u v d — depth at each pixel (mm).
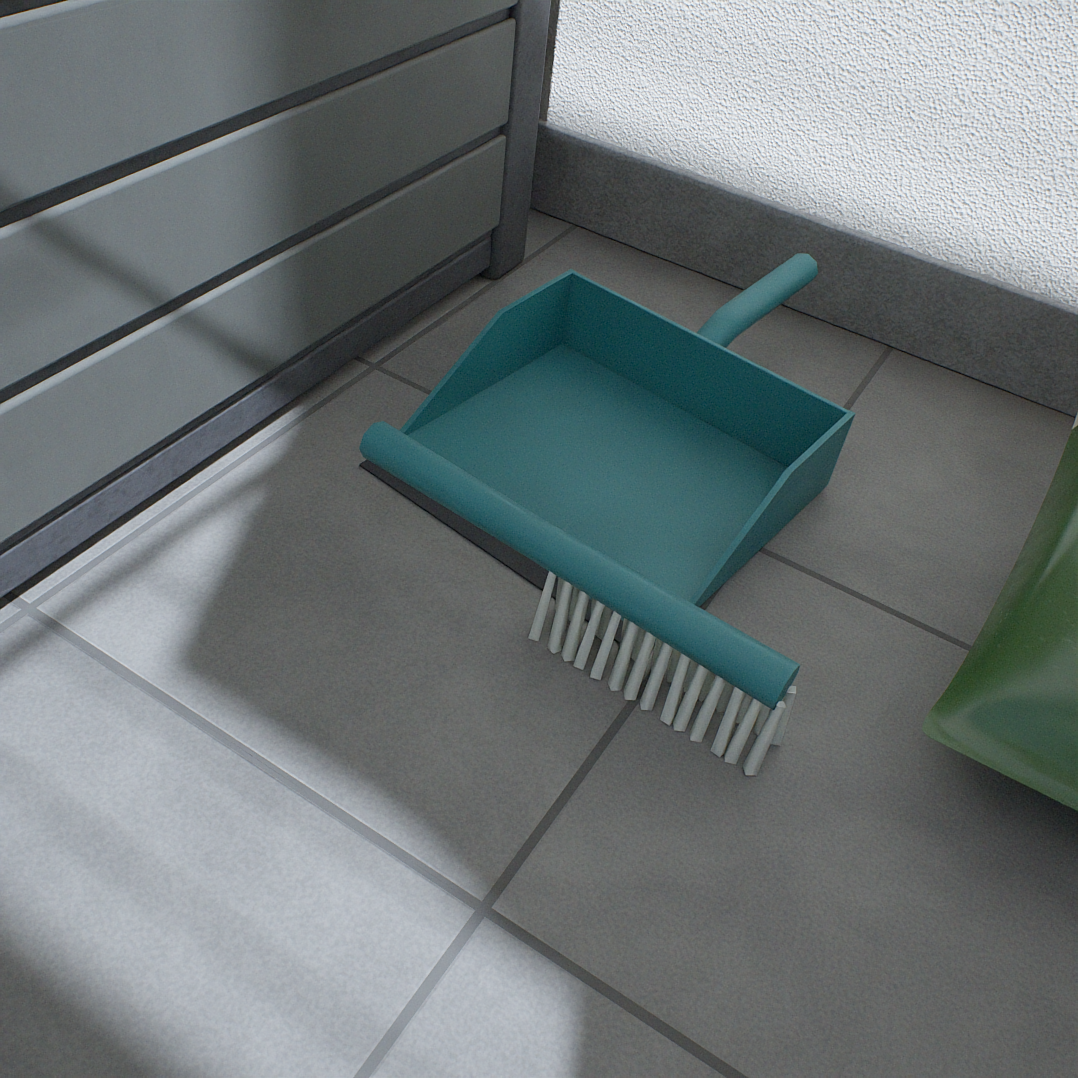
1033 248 762
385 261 719
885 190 796
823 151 805
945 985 468
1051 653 498
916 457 749
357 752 526
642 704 559
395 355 779
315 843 488
